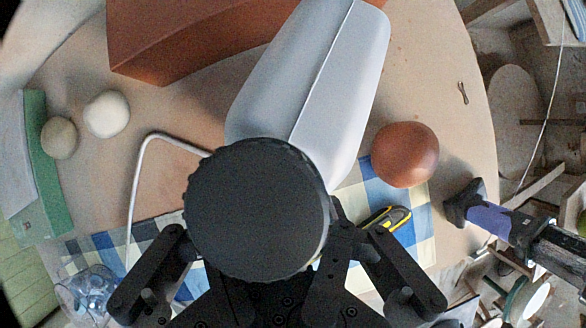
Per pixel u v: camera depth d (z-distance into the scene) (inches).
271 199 2.07
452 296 50.57
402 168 9.57
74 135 11.01
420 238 13.34
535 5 13.39
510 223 7.89
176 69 10.16
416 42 11.74
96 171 12.17
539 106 36.42
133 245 12.88
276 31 10.39
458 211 11.60
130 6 6.63
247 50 11.60
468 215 11.05
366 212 12.93
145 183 12.40
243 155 2.02
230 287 2.78
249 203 2.07
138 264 2.99
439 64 11.94
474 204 11.03
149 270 2.95
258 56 11.67
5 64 6.76
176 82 11.68
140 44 6.94
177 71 10.44
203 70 11.66
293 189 2.07
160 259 3.21
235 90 11.89
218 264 2.15
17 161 8.47
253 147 2.03
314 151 3.09
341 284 2.97
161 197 12.55
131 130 11.93
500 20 34.65
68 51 10.74
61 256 12.99
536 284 30.21
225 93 11.89
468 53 11.85
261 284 3.14
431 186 12.94
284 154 2.06
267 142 2.22
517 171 38.33
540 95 36.13
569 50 24.76
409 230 13.22
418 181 10.03
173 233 3.85
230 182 2.04
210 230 2.10
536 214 48.65
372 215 12.72
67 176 12.11
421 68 11.97
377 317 2.66
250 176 2.04
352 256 4.53
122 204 12.54
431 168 9.55
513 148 37.41
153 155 12.20
